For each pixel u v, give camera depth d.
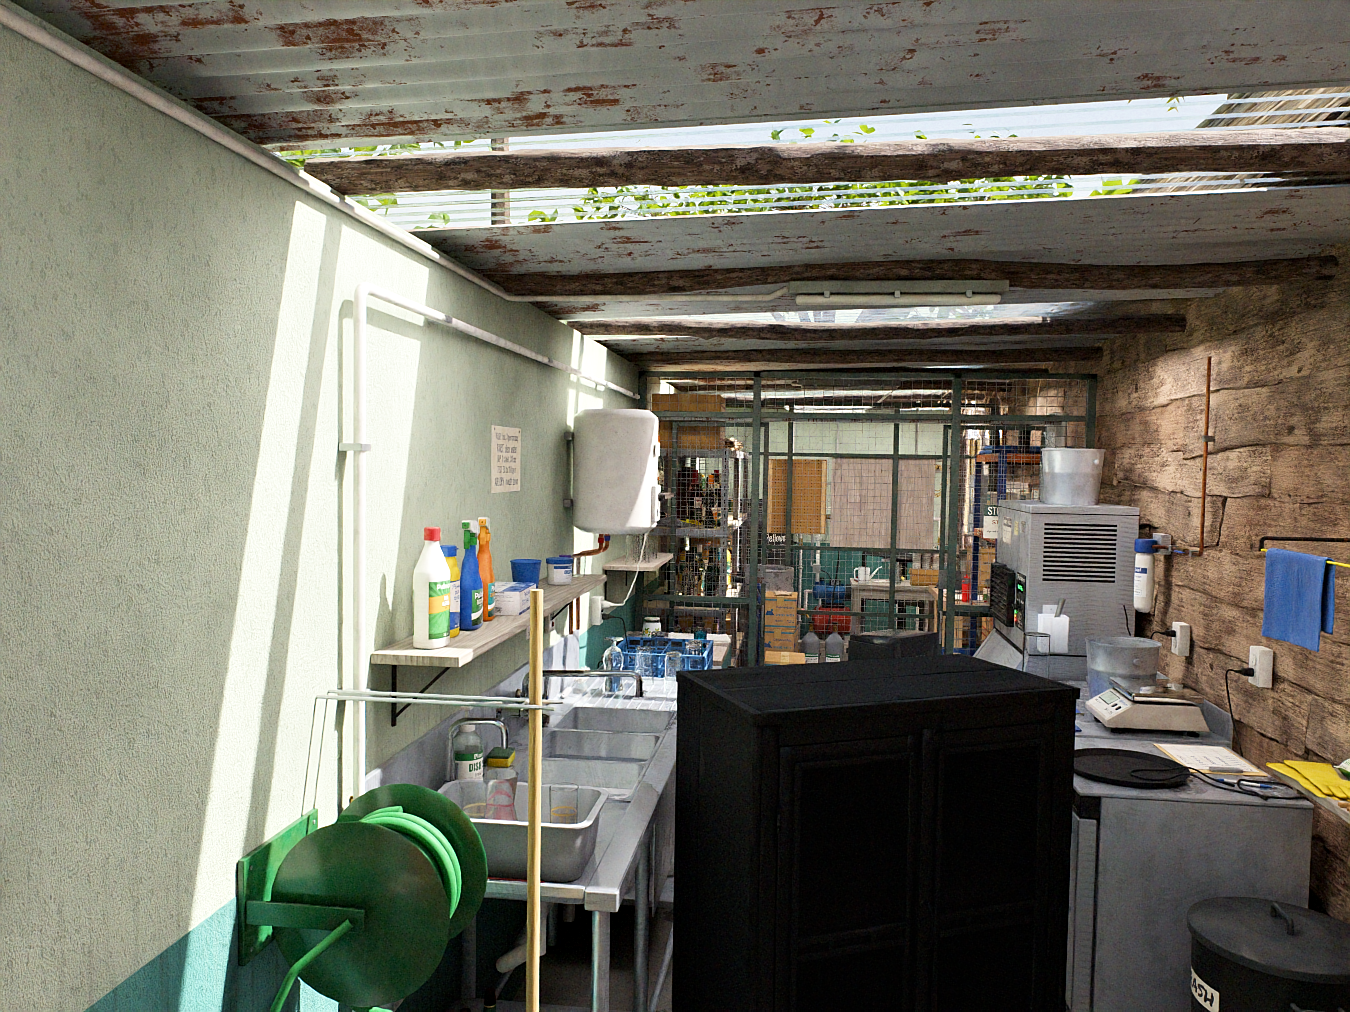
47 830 1.258
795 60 1.498
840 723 2.423
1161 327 3.866
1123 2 1.307
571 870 2.132
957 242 2.738
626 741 3.289
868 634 4.770
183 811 1.536
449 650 2.228
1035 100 1.676
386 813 1.833
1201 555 3.761
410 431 2.381
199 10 1.296
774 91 1.593
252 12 1.294
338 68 1.504
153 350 1.440
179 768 1.523
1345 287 2.844
